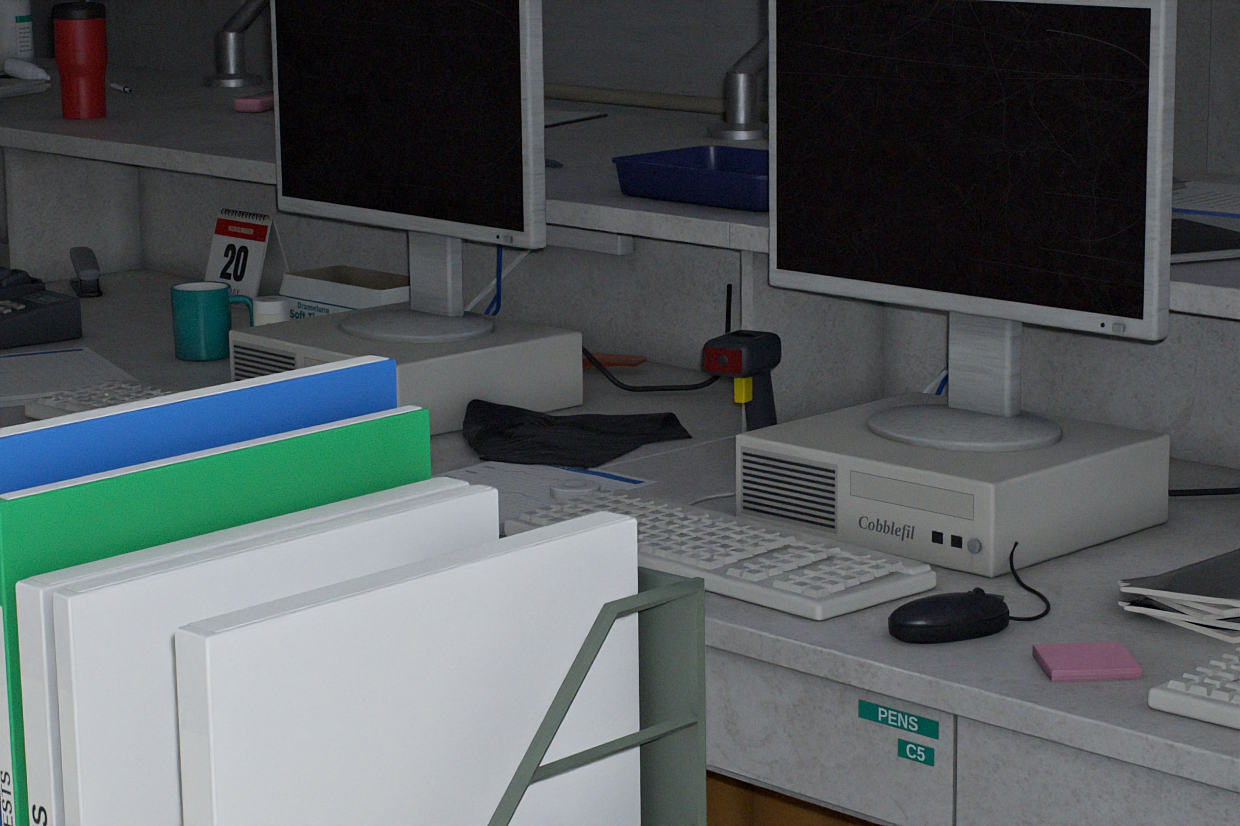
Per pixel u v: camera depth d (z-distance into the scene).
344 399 1.278
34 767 1.136
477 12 3.312
